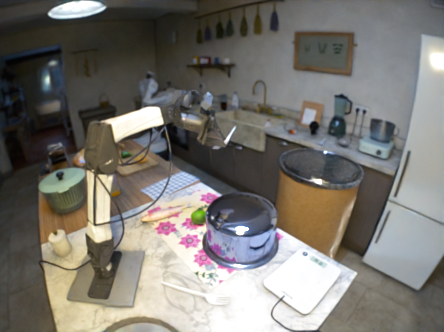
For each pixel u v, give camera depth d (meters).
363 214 1.648
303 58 2.194
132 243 0.791
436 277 1.398
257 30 2.370
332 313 1.334
